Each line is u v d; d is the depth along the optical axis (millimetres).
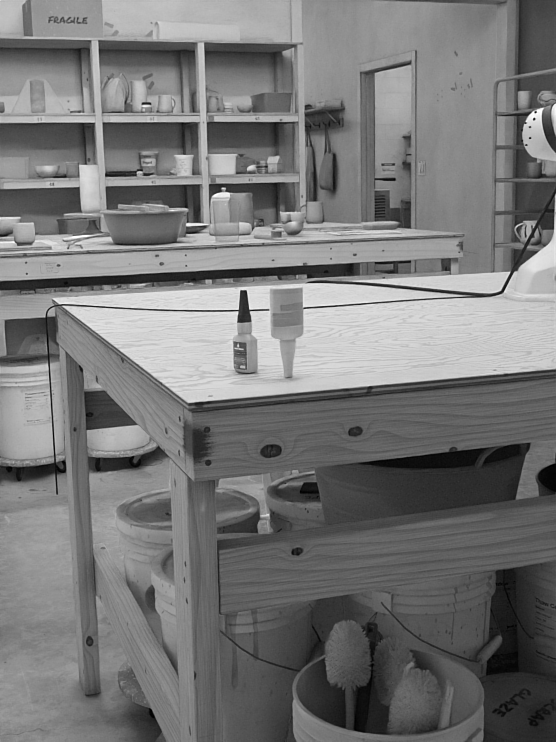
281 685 1901
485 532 1476
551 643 2006
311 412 1313
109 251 3991
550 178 6126
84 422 2326
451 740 1563
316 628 2339
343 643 1729
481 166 7876
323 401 1316
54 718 2336
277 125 6763
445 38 8231
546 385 1421
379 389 1334
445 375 1383
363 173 9927
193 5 6508
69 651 2666
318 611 2328
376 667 1772
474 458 2142
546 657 2046
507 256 7522
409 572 1446
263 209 6877
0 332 6024
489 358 1501
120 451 4257
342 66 10152
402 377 1376
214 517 1335
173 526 1403
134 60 6446
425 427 1370
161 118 6125
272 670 1883
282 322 1369
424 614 1903
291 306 1367
